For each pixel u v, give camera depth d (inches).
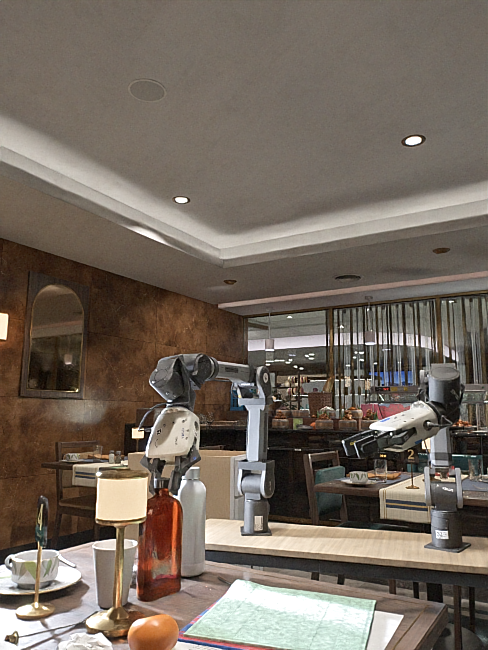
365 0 80.24
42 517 36.22
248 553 49.73
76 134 119.37
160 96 104.56
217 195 151.93
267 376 56.60
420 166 133.35
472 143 121.94
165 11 82.74
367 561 46.26
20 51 92.15
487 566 43.55
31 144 123.96
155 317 218.75
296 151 126.27
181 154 128.16
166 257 179.91
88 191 146.63
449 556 46.57
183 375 44.61
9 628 33.03
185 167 134.89
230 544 50.28
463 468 197.98
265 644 30.20
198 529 44.27
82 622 34.07
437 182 142.38
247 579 43.27
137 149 125.91
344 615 34.69
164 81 100.13
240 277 205.27
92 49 91.50
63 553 50.87
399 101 105.90
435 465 51.41
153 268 193.58
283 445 219.83
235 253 196.71
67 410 177.12
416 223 162.70
